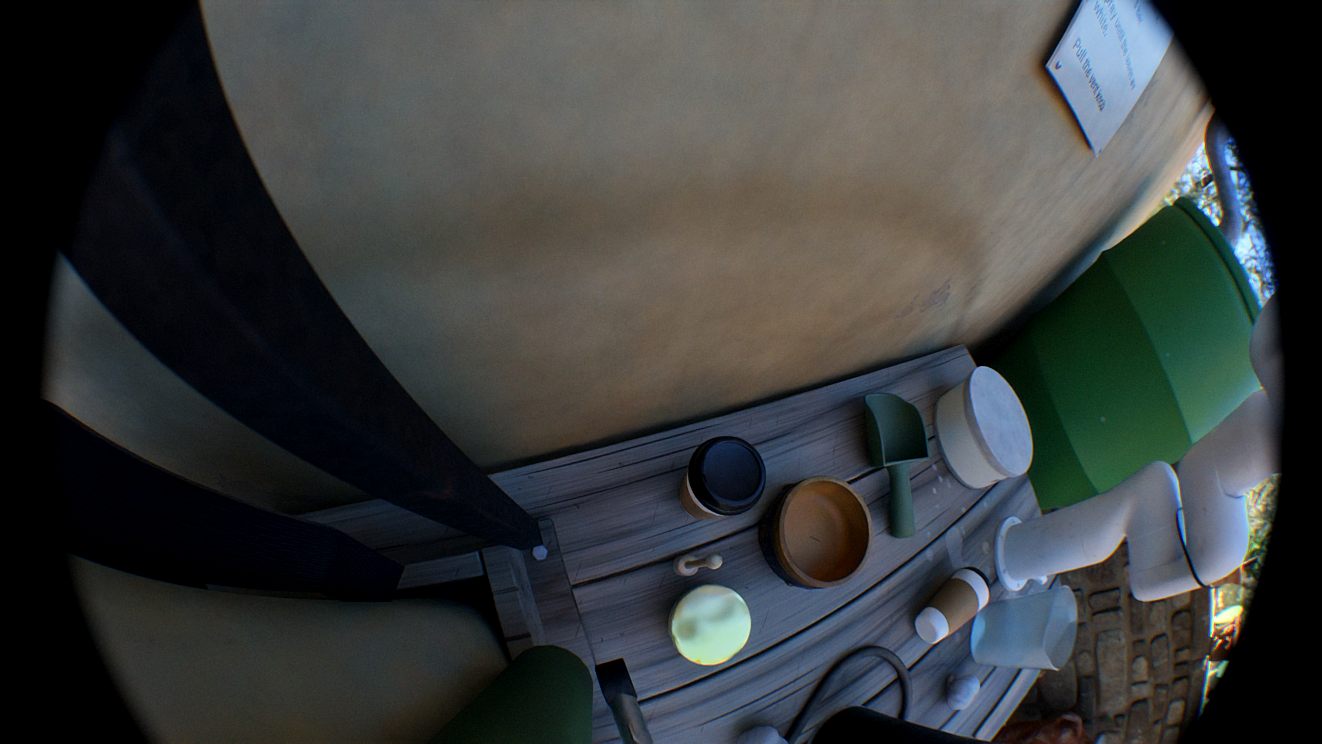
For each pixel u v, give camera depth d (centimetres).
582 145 11.7
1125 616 39.9
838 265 24.3
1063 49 6.0
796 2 7.8
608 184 13.7
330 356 5.2
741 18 8.3
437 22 5.8
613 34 8.1
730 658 27.8
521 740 7.3
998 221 24.1
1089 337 38.4
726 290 23.1
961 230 24.1
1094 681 42.7
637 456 38.7
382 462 7.5
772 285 24.2
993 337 76.0
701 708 27.7
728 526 36.8
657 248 18.0
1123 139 12.3
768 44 9.4
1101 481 38.4
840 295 28.5
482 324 18.3
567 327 21.3
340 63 5.2
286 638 6.1
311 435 5.4
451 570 23.9
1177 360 19.0
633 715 15.4
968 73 10.2
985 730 25.2
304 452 5.7
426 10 5.3
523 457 37.4
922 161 16.1
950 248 26.5
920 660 31.6
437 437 11.0
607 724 24.7
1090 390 38.3
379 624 12.2
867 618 33.7
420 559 28.4
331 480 26.6
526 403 27.6
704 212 16.7
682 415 41.6
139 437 8.3
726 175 15.0
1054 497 51.0
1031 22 6.0
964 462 41.7
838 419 45.1
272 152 5.9
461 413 25.4
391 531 30.1
